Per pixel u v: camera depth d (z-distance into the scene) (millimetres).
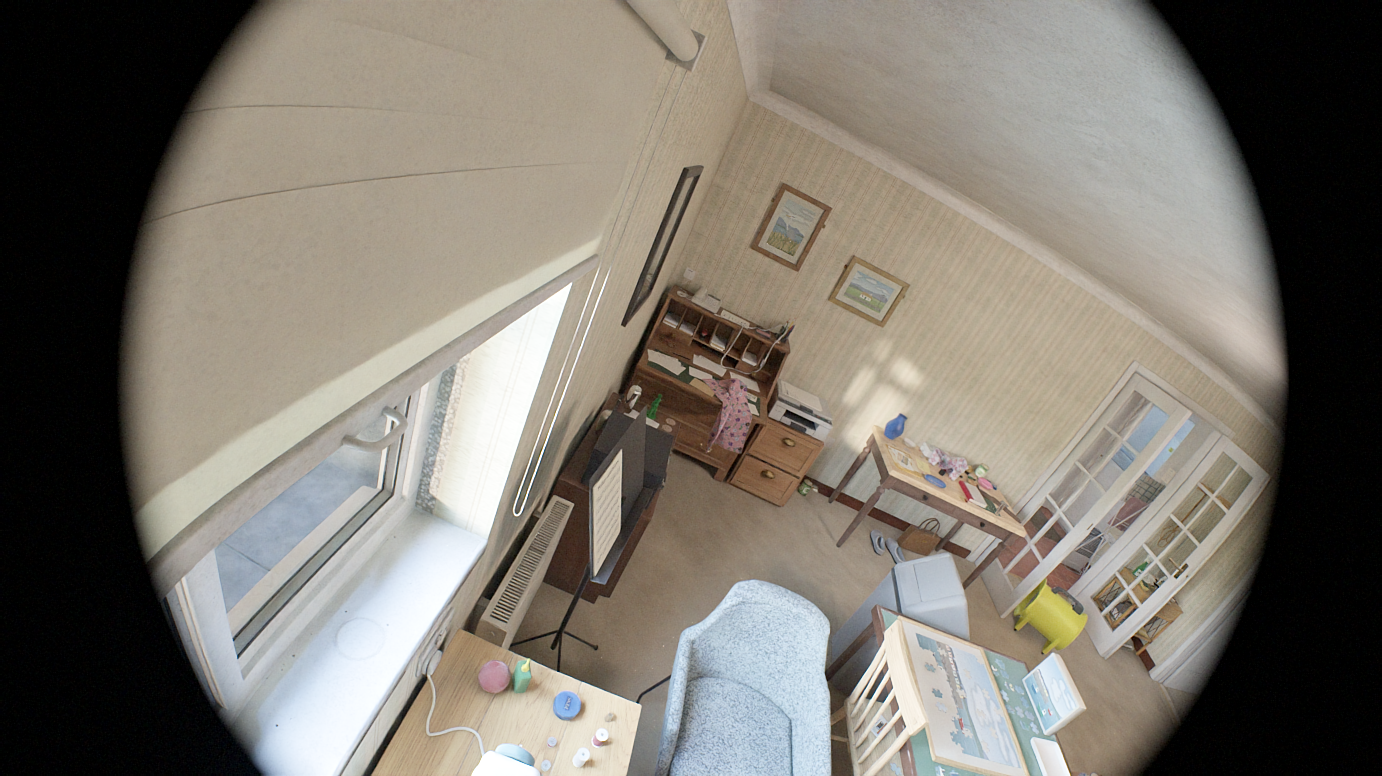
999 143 1442
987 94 1091
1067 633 3401
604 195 820
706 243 3440
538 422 1232
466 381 1058
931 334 3521
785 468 3535
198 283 193
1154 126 726
